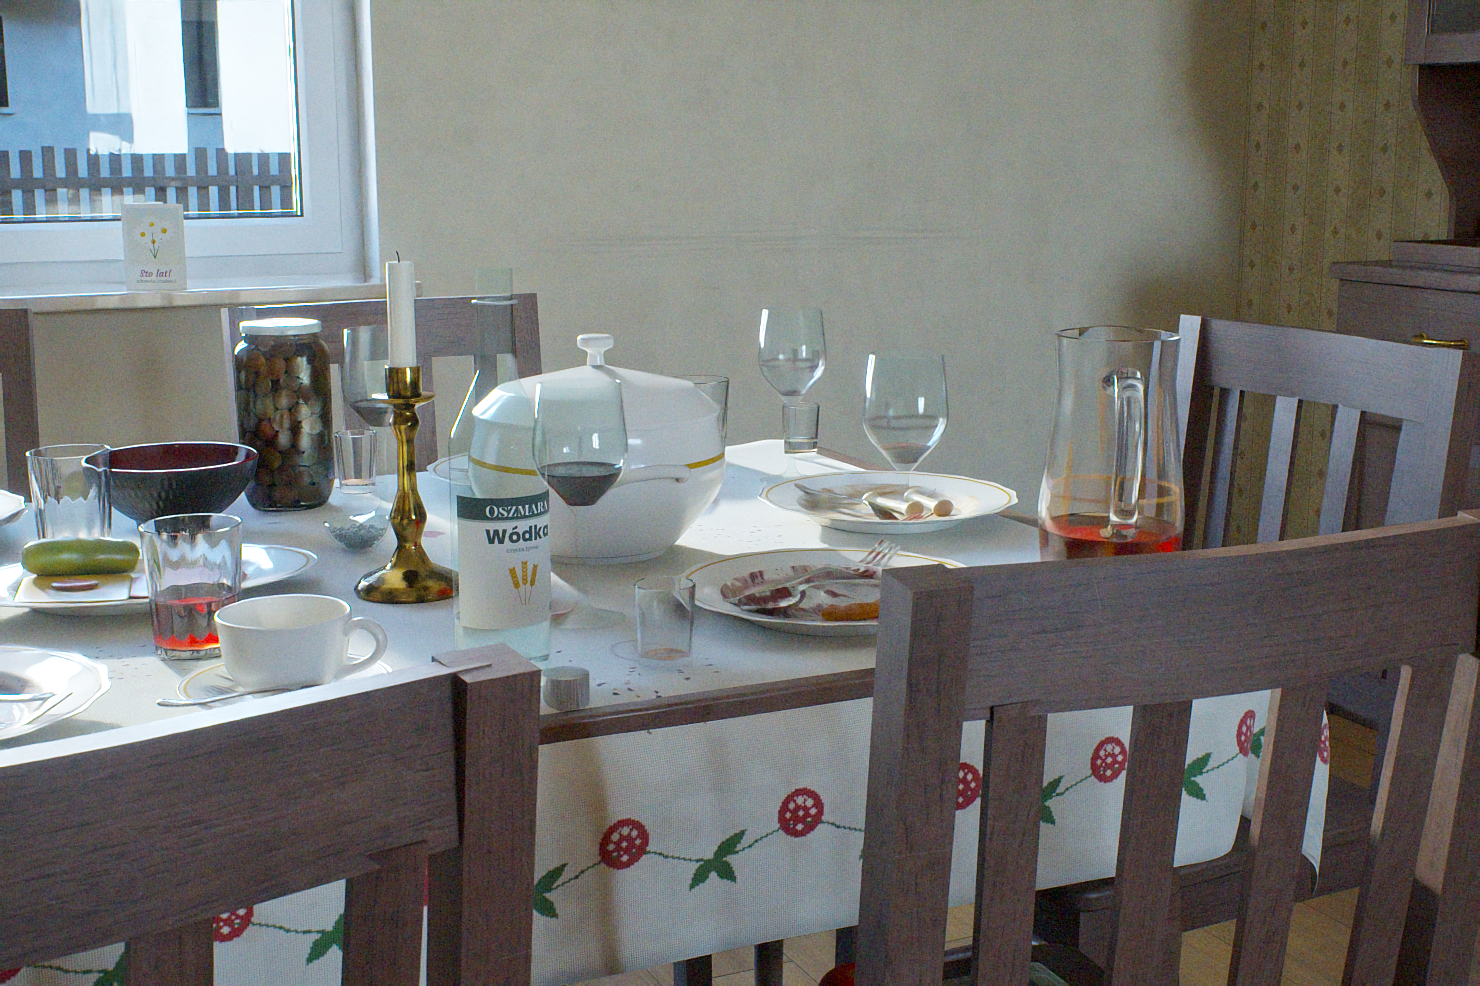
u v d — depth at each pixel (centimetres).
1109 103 418.4
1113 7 414.5
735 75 378.6
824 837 130.0
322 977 115.9
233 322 227.2
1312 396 203.3
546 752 121.2
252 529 178.3
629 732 123.9
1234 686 99.4
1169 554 98.1
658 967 257.9
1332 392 200.7
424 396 150.9
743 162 382.7
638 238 375.7
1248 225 437.3
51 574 154.0
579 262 371.2
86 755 67.8
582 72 364.8
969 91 402.5
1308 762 104.5
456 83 354.5
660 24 369.9
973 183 406.8
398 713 76.0
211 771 70.9
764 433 395.3
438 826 78.1
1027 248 415.6
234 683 125.8
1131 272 428.8
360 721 74.9
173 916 70.8
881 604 94.6
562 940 122.6
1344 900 279.6
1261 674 99.9
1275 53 424.4
